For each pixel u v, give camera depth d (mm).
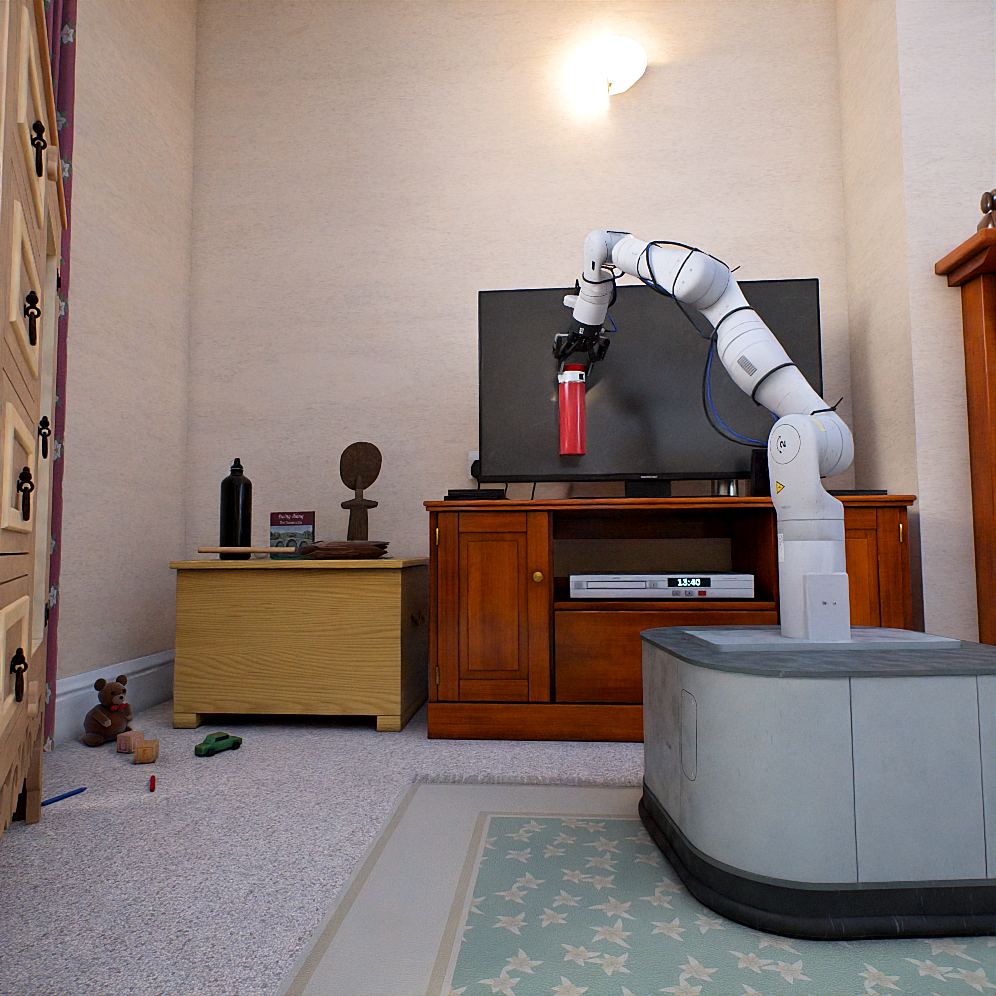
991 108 1747
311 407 2218
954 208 1739
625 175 2181
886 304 1854
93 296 1798
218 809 1214
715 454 1842
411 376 2197
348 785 1332
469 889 913
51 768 1448
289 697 1738
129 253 1953
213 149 2303
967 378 1699
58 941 809
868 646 971
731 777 843
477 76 2243
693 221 2154
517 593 1651
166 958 774
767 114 2156
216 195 2292
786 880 801
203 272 2278
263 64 2308
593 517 2063
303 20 2306
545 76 2224
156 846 1065
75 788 1326
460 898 890
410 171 2241
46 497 1146
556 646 1636
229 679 1754
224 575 1772
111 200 1877
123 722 1641
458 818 1151
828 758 803
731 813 841
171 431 2156
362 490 1992
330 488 2196
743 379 1159
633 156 2183
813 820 800
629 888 912
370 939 798
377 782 1348
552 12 2236
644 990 703
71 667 1700
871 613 1585
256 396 2235
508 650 1644
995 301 1634
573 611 1639
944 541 1689
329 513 2191
